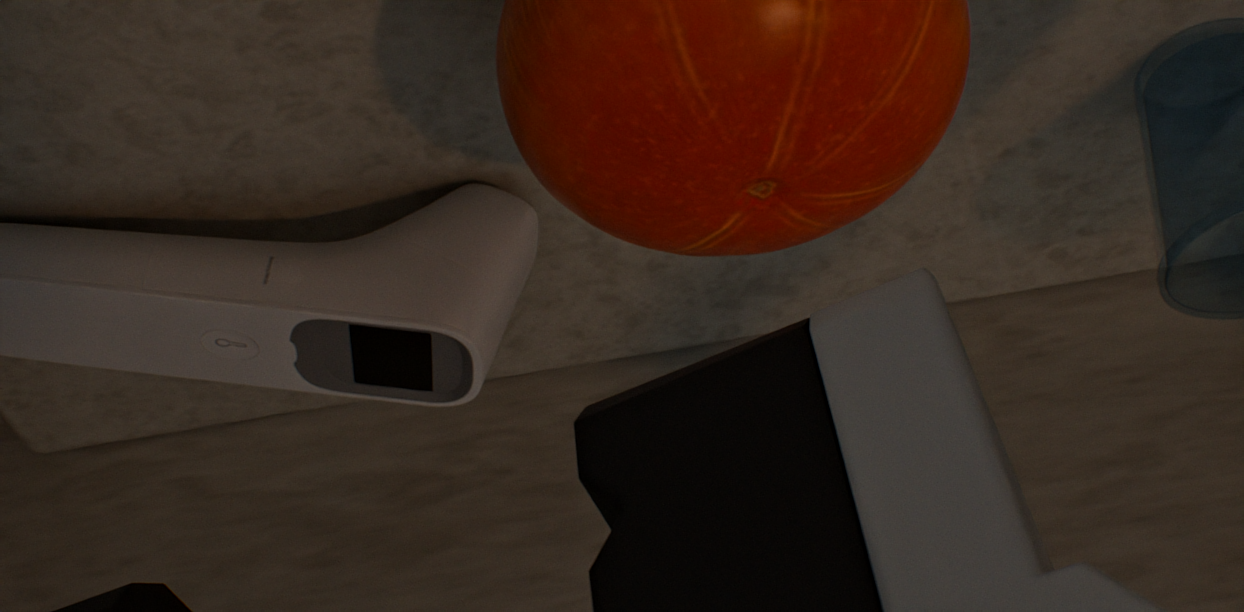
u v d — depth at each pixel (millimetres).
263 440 516
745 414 64
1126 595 51
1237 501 478
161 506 508
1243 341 502
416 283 401
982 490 56
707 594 58
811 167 316
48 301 400
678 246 338
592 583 61
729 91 301
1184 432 490
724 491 61
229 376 423
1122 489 483
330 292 398
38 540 506
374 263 403
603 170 318
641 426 65
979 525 55
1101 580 52
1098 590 52
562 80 310
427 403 425
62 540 505
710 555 59
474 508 499
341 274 400
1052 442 492
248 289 397
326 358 414
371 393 424
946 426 59
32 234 402
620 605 60
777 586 57
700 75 300
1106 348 505
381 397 425
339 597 489
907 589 55
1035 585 53
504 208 418
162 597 75
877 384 62
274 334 404
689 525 61
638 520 62
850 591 56
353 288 399
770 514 60
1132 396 497
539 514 496
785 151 311
